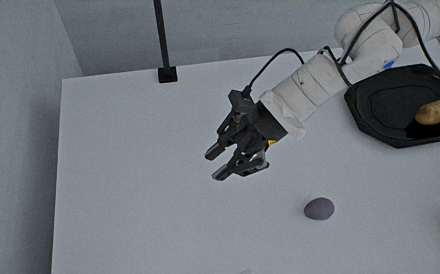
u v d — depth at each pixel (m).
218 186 1.136
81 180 1.141
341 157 1.191
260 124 0.667
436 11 0.631
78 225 1.070
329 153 1.198
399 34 0.641
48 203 1.359
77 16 1.801
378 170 1.169
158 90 1.319
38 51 1.445
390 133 1.232
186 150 1.198
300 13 1.977
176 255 1.030
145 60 2.083
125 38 1.944
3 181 1.049
